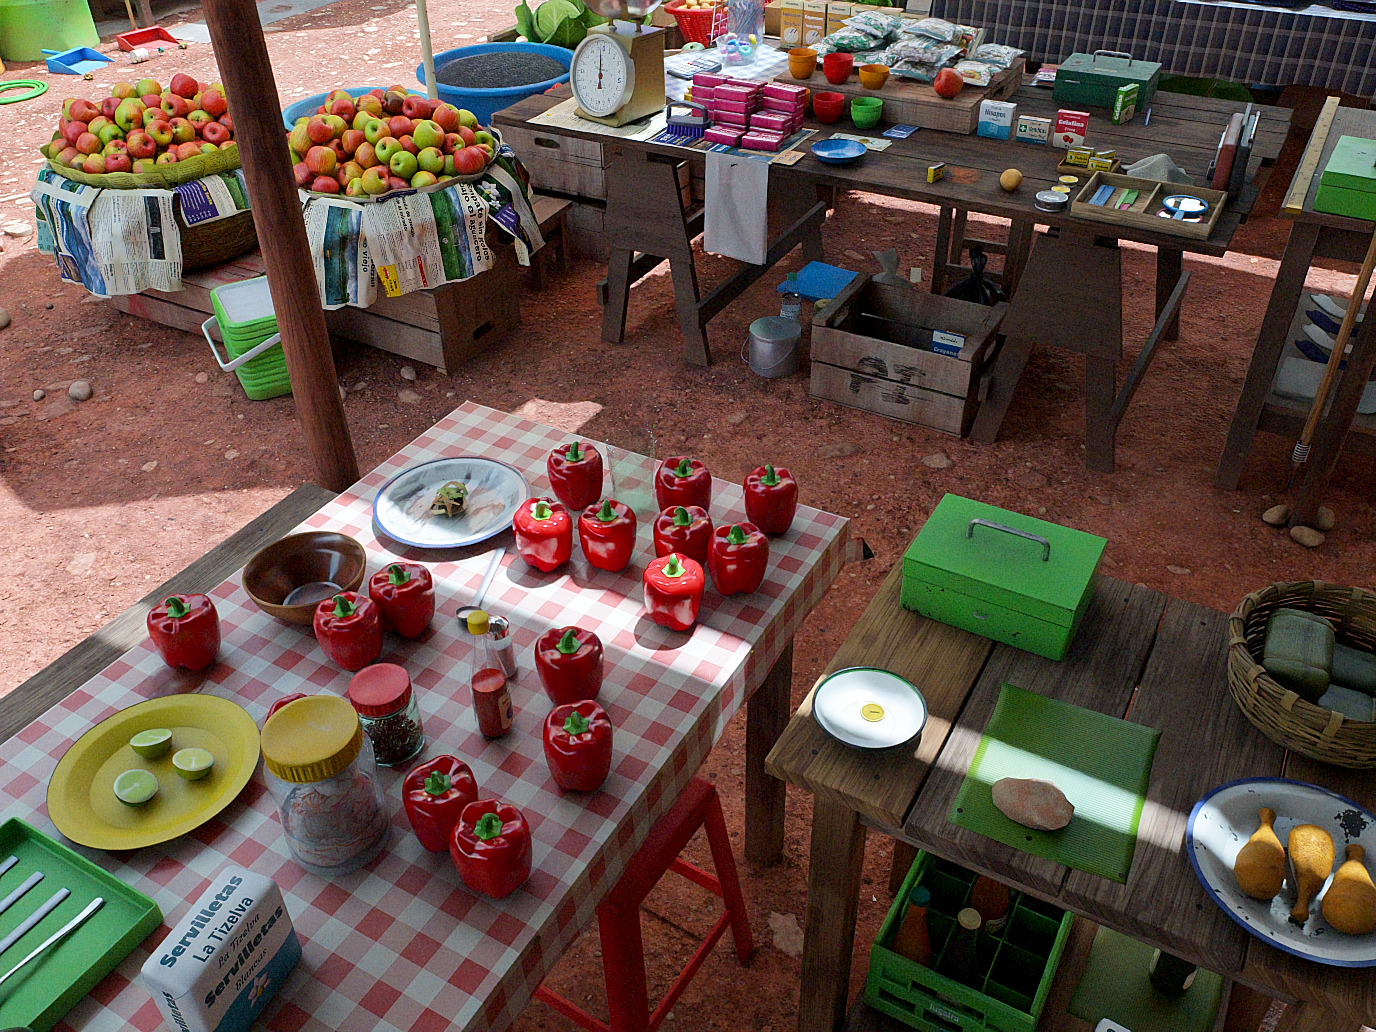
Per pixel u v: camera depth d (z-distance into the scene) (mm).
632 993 1640
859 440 3234
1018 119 3230
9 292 4077
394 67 6155
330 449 2351
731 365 3580
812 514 1730
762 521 1659
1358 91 3902
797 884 2089
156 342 3767
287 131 3960
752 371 3534
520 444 1895
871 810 1309
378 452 3227
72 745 1363
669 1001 1744
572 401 3424
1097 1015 1711
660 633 1530
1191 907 1190
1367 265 2473
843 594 2718
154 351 3716
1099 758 1349
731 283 3583
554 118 3307
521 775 1343
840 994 1648
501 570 1640
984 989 1678
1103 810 1289
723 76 3207
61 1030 1105
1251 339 3652
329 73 6088
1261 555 2801
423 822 1206
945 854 1365
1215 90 4602
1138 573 2758
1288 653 1346
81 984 1122
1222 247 2548
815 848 1465
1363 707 1329
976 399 3259
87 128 3515
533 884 1225
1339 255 2605
